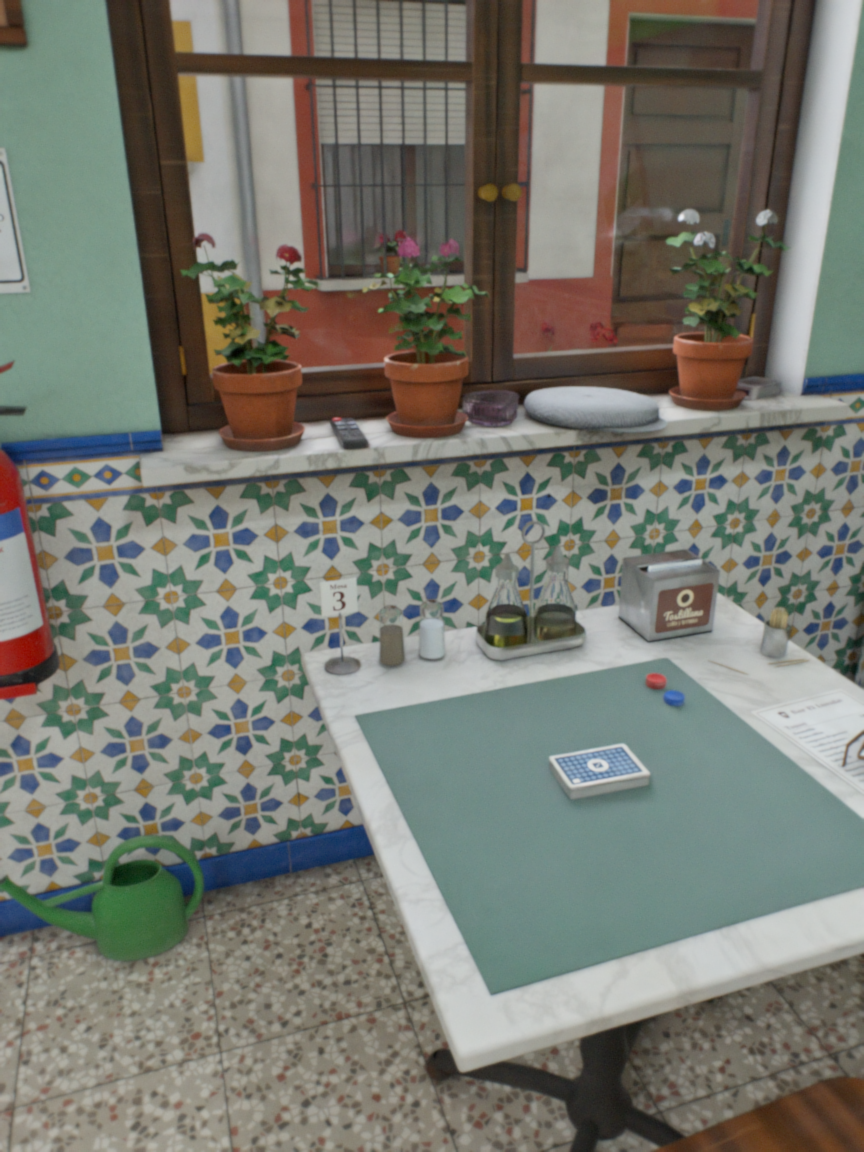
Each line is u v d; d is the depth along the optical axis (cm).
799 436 193.4
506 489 176.6
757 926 81.8
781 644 127.3
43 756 168.0
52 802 172.1
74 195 135.2
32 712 164.0
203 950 175.2
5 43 124.8
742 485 193.7
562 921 82.3
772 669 125.3
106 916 168.6
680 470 187.3
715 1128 94.3
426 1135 140.5
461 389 178.4
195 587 164.5
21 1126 142.5
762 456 192.4
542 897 85.2
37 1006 163.5
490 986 75.7
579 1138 130.3
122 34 139.4
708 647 131.4
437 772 103.5
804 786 100.5
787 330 190.6
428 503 172.5
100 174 135.2
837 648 221.3
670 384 192.5
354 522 169.3
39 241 136.1
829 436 195.9
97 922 170.4
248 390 147.0
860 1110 96.0
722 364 173.4
